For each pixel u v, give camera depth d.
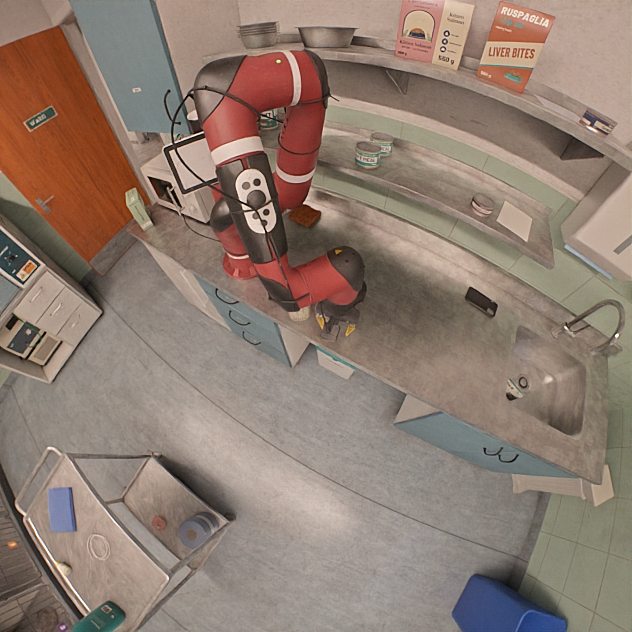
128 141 1.722
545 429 0.639
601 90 0.274
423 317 0.873
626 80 0.225
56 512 0.535
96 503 0.593
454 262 0.990
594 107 0.310
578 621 0.416
